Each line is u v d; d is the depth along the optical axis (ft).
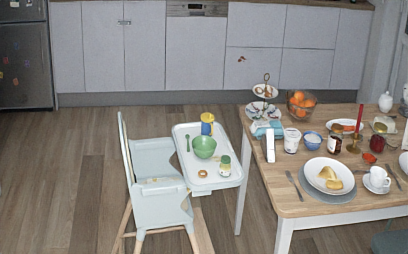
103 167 10.812
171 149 7.263
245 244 9.059
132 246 8.741
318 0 13.050
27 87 12.026
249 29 13.005
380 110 8.571
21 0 11.024
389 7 12.685
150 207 6.300
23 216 9.058
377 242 6.980
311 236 9.374
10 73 11.754
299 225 6.205
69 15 11.830
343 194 6.241
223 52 13.148
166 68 13.018
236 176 6.444
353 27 13.589
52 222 9.030
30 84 12.010
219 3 12.514
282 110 8.209
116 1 11.886
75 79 12.608
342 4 13.128
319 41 13.574
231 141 12.258
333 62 13.962
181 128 7.414
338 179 6.490
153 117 12.992
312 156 7.016
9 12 11.074
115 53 12.537
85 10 11.869
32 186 9.914
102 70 12.664
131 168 6.131
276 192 6.196
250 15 12.836
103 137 11.900
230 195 10.337
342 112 8.350
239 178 6.343
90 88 12.811
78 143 11.559
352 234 9.486
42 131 11.878
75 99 13.044
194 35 12.770
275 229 9.492
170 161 11.257
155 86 13.181
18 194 9.622
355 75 14.310
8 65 11.650
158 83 13.160
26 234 8.635
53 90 12.613
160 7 12.254
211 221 9.557
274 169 6.649
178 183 6.280
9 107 12.150
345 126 7.761
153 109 13.383
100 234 8.917
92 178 10.405
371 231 9.590
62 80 12.540
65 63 12.356
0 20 11.100
